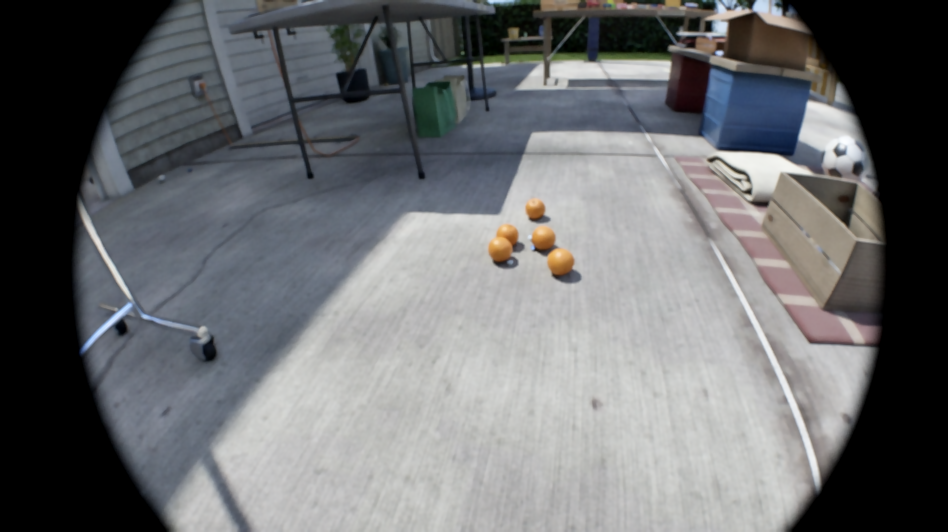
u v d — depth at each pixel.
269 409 0.646
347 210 1.382
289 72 3.601
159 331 0.851
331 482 0.528
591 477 0.510
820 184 0.908
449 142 2.087
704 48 1.967
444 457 0.556
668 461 0.516
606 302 0.832
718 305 0.790
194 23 2.236
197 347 0.708
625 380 0.649
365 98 3.818
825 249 0.725
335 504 0.499
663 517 0.450
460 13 2.198
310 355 0.759
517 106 2.858
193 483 0.519
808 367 0.618
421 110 2.133
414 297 0.900
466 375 0.688
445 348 0.750
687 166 1.500
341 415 0.631
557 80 4.066
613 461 0.527
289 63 3.573
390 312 0.859
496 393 0.649
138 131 2.009
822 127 2.121
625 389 0.633
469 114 2.721
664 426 0.565
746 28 1.408
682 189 1.333
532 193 1.384
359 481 0.529
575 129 2.139
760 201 1.160
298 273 1.033
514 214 1.246
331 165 1.902
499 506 0.488
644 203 1.246
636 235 1.070
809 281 0.781
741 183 1.235
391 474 0.537
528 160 1.713
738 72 1.475
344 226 1.267
